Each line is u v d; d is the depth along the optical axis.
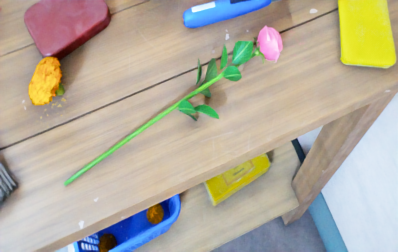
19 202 0.415
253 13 0.513
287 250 1.127
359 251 0.926
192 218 0.969
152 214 0.935
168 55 0.488
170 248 0.940
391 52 0.468
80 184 0.422
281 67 0.478
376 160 0.749
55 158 0.435
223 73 0.432
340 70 0.474
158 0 0.526
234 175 0.963
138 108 0.458
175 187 0.424
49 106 0.462
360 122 0.611
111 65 0.484
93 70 0.482
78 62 0.487
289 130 0.443
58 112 0.459
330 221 1.039
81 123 0.452
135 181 0.422
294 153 1.034
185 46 0.494
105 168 0.429
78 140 0.443
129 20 0.513
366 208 0.837
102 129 0.448
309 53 0.485
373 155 0.755
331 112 0.452
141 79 0.475
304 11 0.513
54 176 0.426
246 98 0.461
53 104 0.462
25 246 0.396
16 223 0.406
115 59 0.488
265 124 0.446
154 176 0.424
